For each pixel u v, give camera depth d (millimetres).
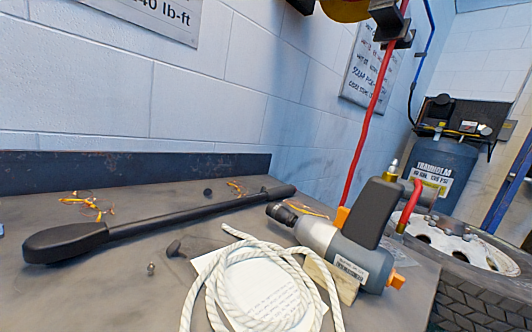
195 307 243
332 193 1478
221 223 425
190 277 282
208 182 626
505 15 1963
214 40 579
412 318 291
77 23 395
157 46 493
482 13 2074
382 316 284
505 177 1842
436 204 1885
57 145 429
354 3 611
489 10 2038
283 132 904
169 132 575
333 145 1259
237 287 281
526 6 1871
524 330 568
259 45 684
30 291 223
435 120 1984
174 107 563
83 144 457
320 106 1034
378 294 300
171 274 281
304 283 313
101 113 462
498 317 578
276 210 425
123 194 458
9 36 348
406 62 1663
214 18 561
